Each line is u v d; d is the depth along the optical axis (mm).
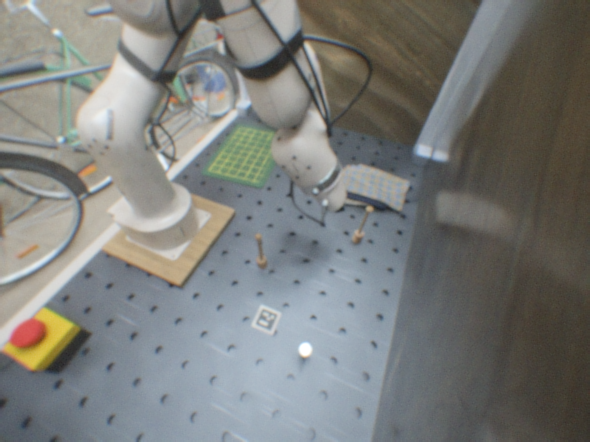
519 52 344
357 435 379
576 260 148
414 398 288
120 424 383
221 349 445
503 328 188
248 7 235
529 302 172
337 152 760
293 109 311
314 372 426
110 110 347
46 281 1362
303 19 655
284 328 467
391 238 584
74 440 372
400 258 554
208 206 611
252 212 623
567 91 212
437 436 220
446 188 453
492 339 195
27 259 1312
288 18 256
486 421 172
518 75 321
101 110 341
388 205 619
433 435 227
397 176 703
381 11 583
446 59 598
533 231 193
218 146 770
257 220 609
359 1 585
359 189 622
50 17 1446
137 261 523
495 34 495
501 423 160
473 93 501
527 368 155
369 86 708
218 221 585
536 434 135
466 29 548
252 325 469
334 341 455
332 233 590
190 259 528
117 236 558
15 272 1390
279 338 457
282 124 326
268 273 530
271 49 263
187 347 446
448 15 544
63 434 376
